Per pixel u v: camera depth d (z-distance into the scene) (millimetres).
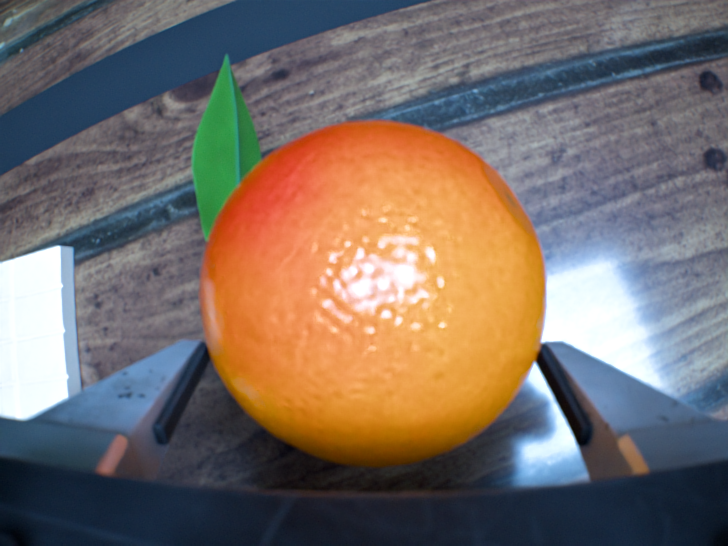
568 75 155
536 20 161
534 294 84
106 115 169
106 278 155
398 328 71
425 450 85
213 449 140
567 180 147
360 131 86
